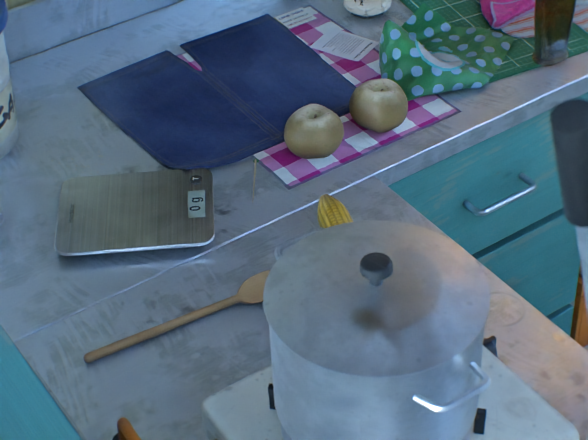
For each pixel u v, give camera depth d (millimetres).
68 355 1588
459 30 2130
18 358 1404
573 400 1499
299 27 2167
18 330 1626
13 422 1332
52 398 1357
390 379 1190
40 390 1366
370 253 1252
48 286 1688
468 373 1249
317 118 1836
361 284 1258
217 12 2218
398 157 1877
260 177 1852
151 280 1689
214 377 1550
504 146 2029
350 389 1205
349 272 1273
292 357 1228
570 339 1576
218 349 1586
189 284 1680
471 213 2072
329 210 1718
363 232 1331
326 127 1834
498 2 2173
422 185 1960
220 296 1660
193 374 1555
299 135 1836
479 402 1402
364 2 2155
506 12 2140
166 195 1799
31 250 1746
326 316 1230
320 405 1238
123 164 1889
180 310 1643
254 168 1856
